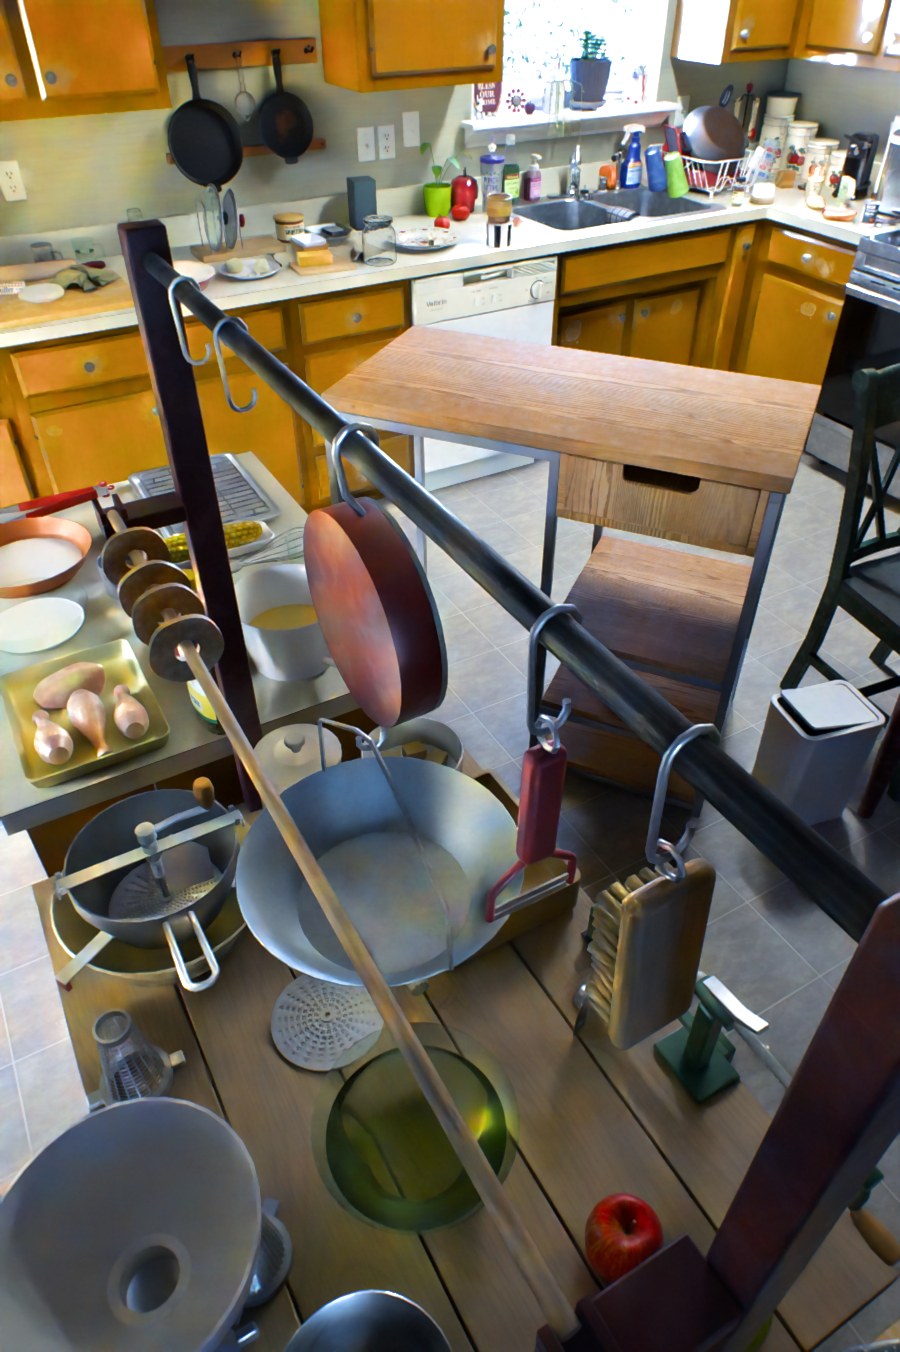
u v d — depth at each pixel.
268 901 0.784
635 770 2.414
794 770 2.168
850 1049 0.285
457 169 3.623
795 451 1.824
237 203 3.287
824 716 2.126
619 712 0.362
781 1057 1.869
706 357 4.035
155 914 1.185
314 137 3.292
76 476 2.912
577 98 3.676
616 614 2.260
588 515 1.960
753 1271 0.392
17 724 1.295
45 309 2.660
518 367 2.171
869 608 2.326
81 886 1.083
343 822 0.873
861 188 3.746
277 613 1.435
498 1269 0.876
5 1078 1.837
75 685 1.330
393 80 3.032
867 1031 0.275
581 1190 0.930
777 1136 0.339
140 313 0.870
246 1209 0.637
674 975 0.422
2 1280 0.595
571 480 1.924
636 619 2.244
